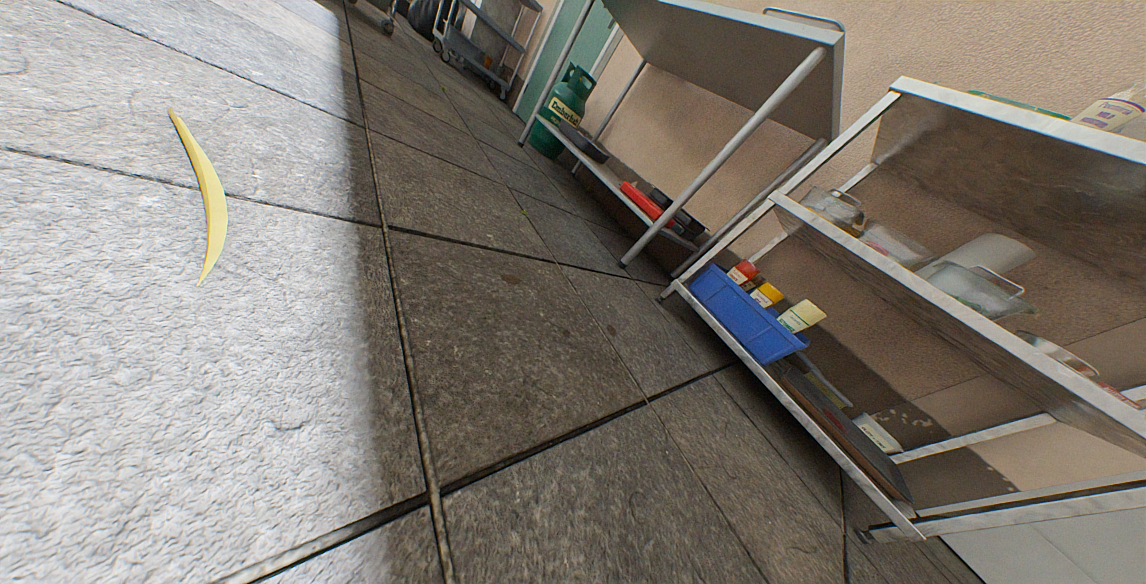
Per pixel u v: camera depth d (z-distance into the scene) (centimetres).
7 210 24.3
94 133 33.2
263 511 20.8
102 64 40.8
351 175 56.0
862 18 107.4
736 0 140.5
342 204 48.7
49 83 34.3
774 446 79.1
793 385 82.4
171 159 36.4
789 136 122.4
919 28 97.1
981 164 69.1
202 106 46.2
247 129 48.4
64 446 18.1
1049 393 59.9
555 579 28.0
